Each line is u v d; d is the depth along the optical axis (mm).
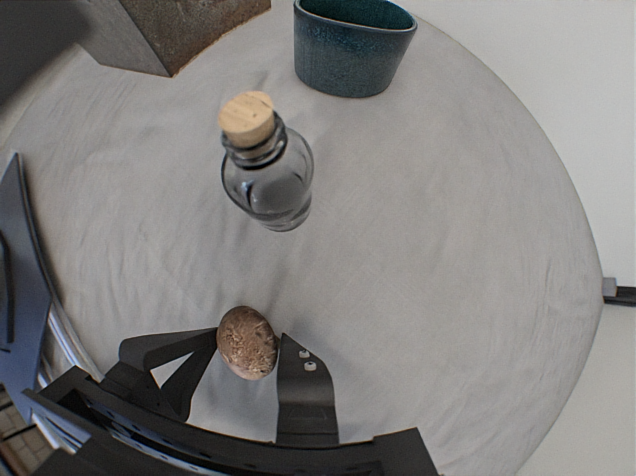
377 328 145
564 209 186
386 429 139
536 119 194
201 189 140
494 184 165
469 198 160
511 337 157
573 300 179
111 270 125
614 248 159
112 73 132
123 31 63
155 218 134
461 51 188
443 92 169
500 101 184
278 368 72
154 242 133
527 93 172
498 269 159
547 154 190
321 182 148
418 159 157
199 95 144
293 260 143
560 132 166
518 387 156
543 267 169
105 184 128
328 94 154
